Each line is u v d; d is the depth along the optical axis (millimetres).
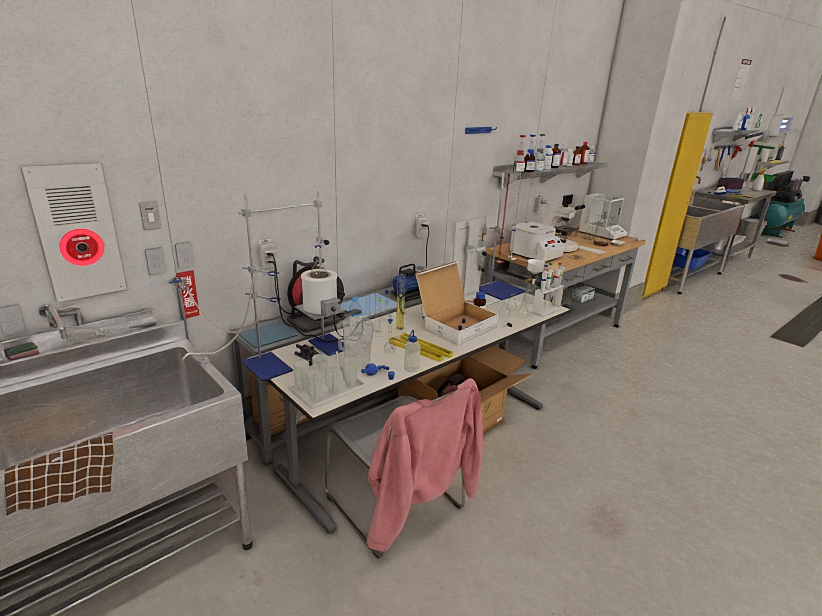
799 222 8644
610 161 4560
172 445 1915
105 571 2231
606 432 3255
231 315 2802
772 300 5478
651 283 5290
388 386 2315
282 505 2595
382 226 3294
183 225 2480
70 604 1912
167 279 2515
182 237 2495
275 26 2459
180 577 2213
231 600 2125
